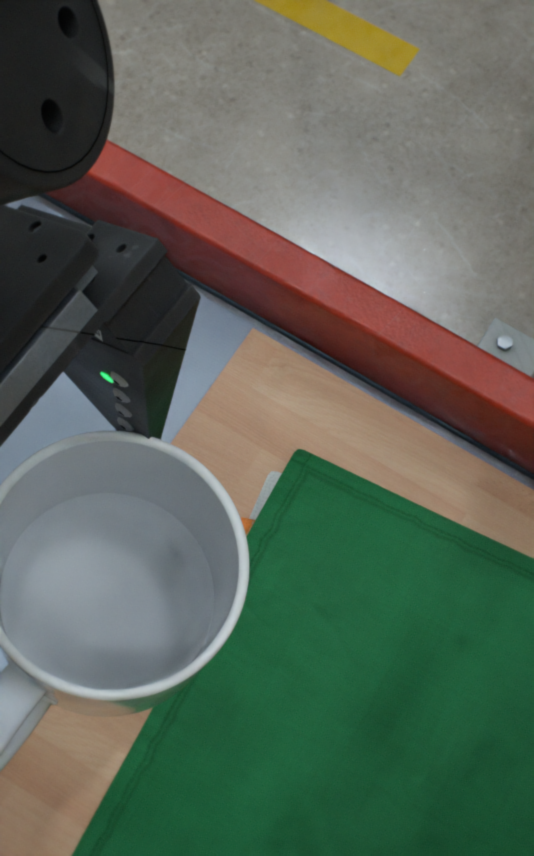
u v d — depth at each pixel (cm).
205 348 75.7
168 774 67.5
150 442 48.0
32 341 38.6
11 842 66.6
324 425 74.3
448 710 68.9
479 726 68.7
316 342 75.4
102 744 68.4
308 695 69.0
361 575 71.1
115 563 55.9
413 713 68.8
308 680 69.3
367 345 72.5
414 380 72.8
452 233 184.2
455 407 72.7
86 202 76.8
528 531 72.6
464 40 194.6
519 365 177.2
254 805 67.1
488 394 70.3
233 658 69.5
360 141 188.6
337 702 68.9
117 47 192.7
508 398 70.2
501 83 192.4
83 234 38.9
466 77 192.5
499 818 67.2
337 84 191.5
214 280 76.0
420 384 72.8
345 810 67.2
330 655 69.7
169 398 46.7
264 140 188.2
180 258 76.1
